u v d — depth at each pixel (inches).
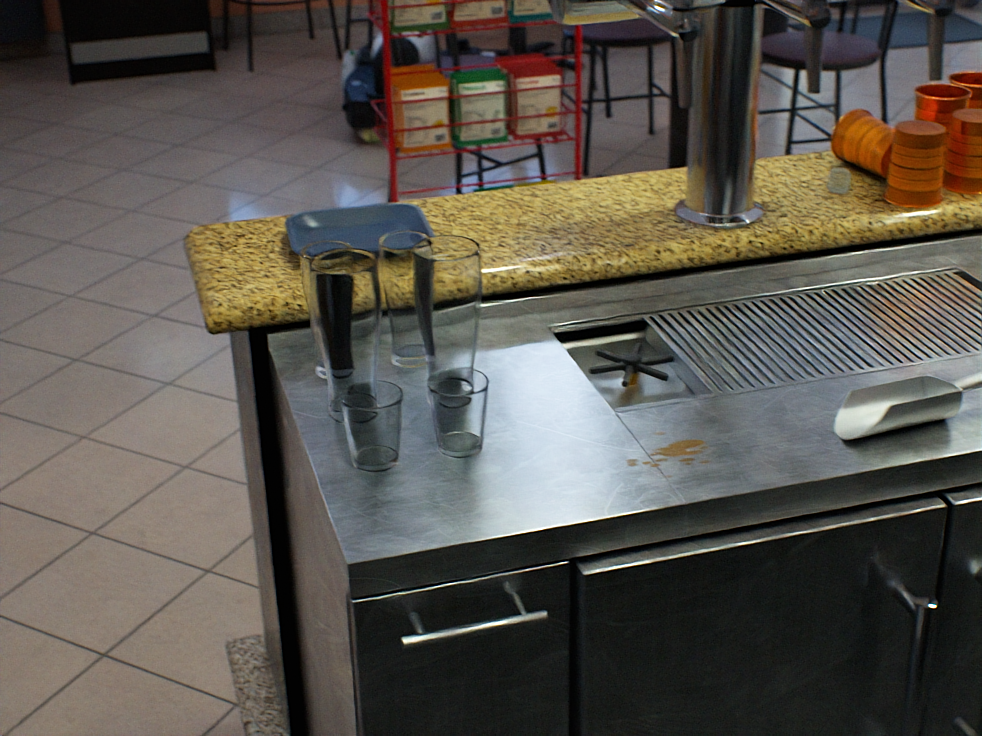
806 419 62.81
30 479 129.43
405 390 65.98
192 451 133.28
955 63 263.37
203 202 191.25
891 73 258.38
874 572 60.21
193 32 244.46
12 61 256.98
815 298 74.07
